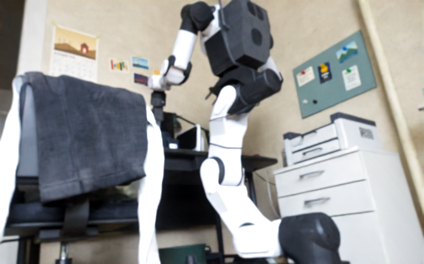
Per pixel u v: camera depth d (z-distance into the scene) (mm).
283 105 2295
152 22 2667
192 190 2252
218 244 2248
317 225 1024
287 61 2314
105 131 939
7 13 3256
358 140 1508
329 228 1031
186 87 2662
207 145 2597
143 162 955
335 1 2042
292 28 2313
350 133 1484
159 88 1722
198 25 1393
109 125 953
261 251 1122
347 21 1955
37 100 852
